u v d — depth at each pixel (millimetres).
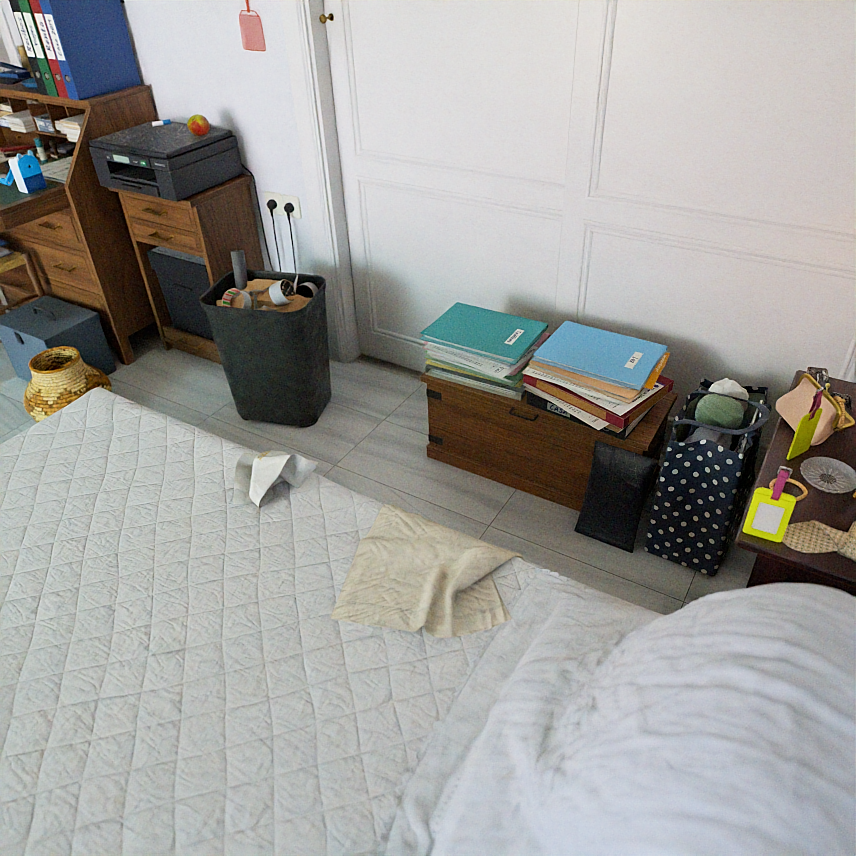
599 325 2342
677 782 784
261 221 2828
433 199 2463
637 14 1812
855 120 1692
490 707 1142
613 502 2073
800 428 1514
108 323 2957
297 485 1571
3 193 2585
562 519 2241
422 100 2288
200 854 989
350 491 1573
